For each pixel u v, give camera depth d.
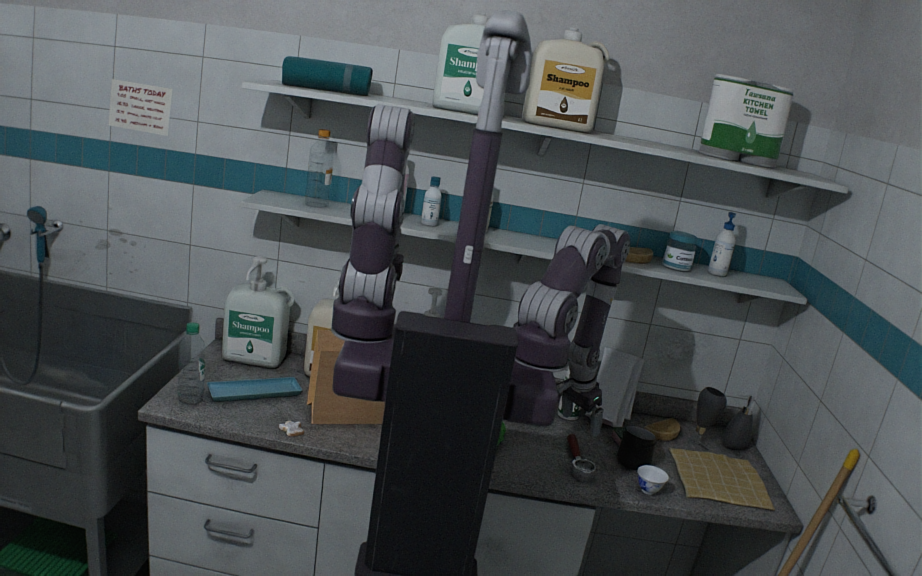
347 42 2.068
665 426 2.177
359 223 1.409
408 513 1.356
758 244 2.146
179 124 2.172
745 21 1.974
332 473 1.861
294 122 2.146
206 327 2.360
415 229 2.016
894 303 1.561
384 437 1.319
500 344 1.250
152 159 2.210
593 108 1.901
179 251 2.291
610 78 2.052
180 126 2.174
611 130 2.085
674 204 2.132
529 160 2.128
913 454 1.383
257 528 1.933
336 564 1.947
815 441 1.826
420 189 2.177
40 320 2.292
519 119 2.016
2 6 2.100
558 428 2.128
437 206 2.068
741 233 2.141
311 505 1.896
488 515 1.863
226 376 2.105
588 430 2.143
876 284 1.655
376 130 1.390
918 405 1.399
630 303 2.229
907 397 1.445
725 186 2.104
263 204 2.024
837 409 1.742
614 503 1.802
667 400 2.287
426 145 2.138
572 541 1.869
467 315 1.352
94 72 2.143
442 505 1.349
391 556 1.387
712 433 2.241
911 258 1.518
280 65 2.100
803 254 2.107
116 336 2.380
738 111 1.873
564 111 1.898
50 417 1.791
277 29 2.080
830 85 2.004
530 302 1.459
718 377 2.278
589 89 1.881
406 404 1.287
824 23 1.955
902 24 1.688
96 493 1.865
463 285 1.328
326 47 2.076
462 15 2.033
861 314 1.705
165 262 2.306
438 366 1.264
